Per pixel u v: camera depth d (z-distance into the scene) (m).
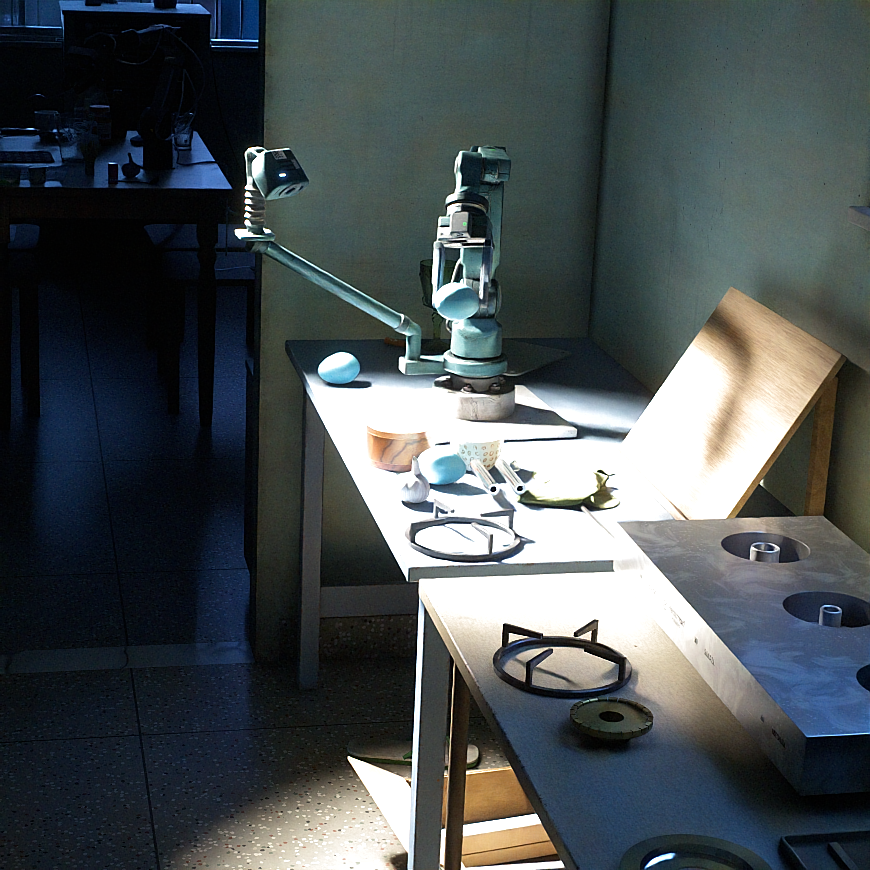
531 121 3.907
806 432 2.938
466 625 2.418
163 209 5.603
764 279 3.093
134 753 3.691
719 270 3.293
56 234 8.252
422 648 2.720
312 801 3.535
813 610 2.341
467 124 3.881
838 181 2.804
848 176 2.769
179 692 3.969
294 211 3.858
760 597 2.305
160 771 3.624
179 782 3.584
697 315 3.405
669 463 2.976
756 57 3.109
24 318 6.099
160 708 3.890
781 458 3.038
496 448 3.050
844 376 2.796
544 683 2.256
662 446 3.027
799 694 2.035
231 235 6.489
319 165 3.842
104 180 5.610
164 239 6.371
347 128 3.833
